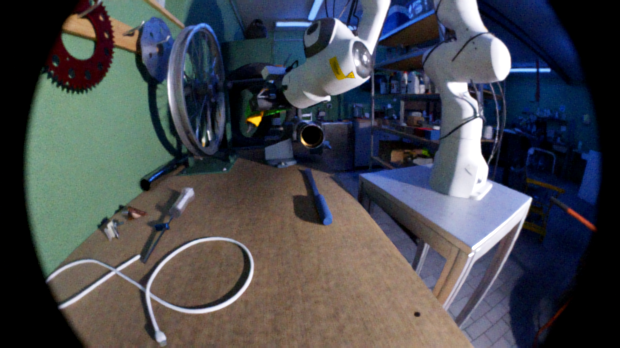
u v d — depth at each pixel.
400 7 1.513
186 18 0.775
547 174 1.278
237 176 0.693
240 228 0.388
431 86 1.593
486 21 1.672
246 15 2.314
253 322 0.190
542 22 1.016
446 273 0.288
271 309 0.211
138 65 0.484
